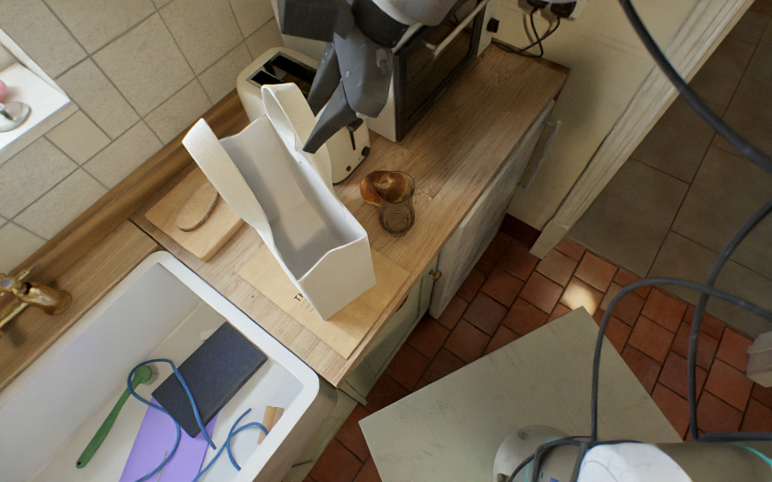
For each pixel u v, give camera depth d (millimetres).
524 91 1002
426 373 1567
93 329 790
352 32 375
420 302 1293
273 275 793
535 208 1562
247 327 761
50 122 667
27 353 745
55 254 786
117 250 839
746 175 1928
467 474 604
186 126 912
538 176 1415
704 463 259
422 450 621
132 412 915
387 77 368
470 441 624
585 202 1351
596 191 1289
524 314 1659
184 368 910
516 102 986
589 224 1840
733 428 1436
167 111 854
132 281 815
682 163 1976
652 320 1627
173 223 838
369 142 900
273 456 674
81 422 898
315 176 610
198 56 846
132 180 847
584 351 679
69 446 887
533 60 1053
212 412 871
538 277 1732
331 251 535
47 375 757
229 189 460
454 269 1184
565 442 402
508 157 940
